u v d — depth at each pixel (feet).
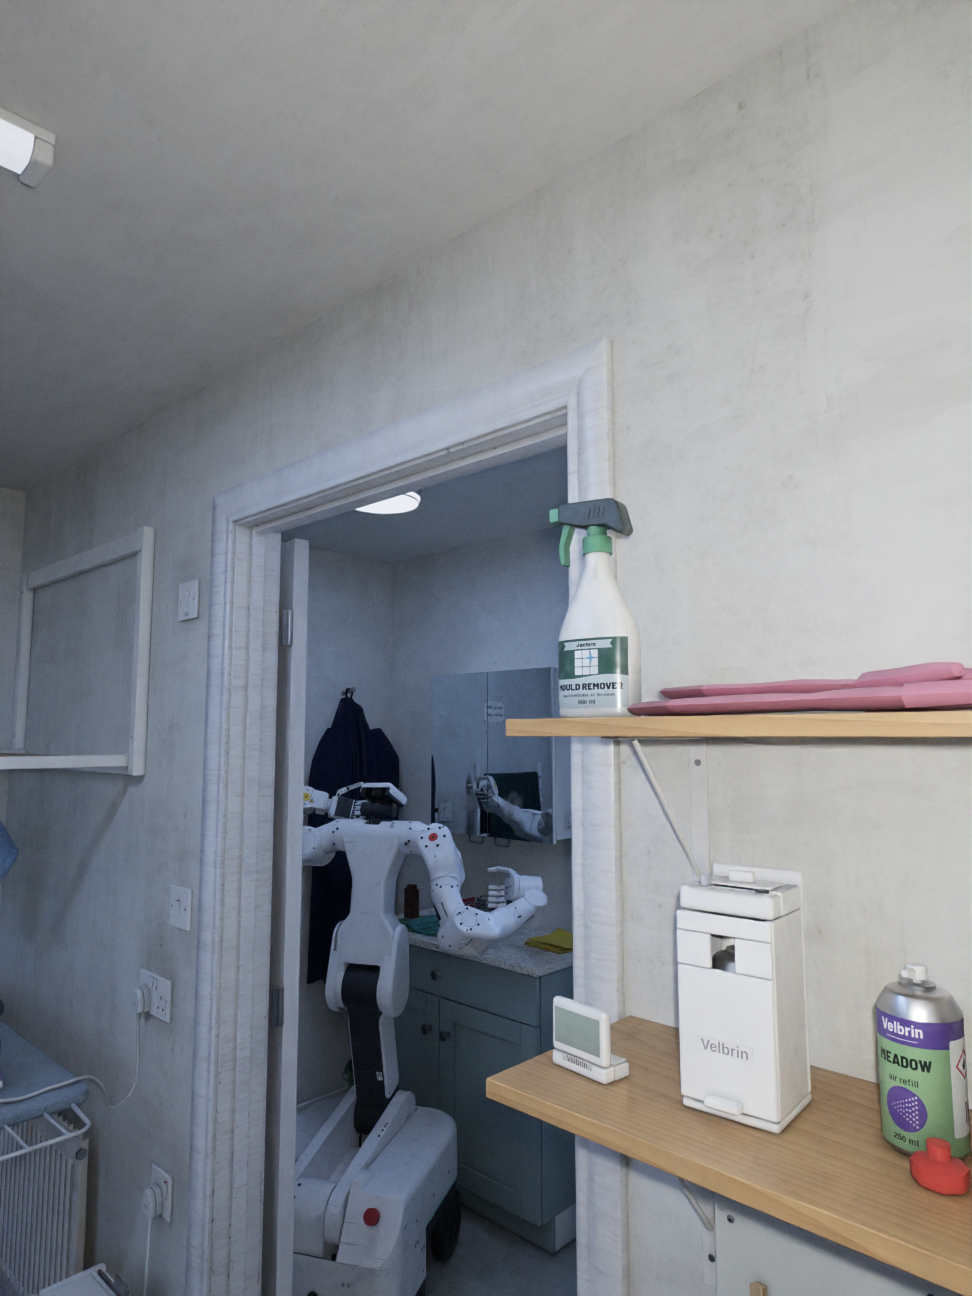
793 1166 2.087
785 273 3.009
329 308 5.010
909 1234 1.803
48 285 4.751
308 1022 10.800
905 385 2.690
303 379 5.193
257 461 5.506
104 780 6.815
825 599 2.816
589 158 3.700
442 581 11.664
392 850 8.379
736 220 3.164
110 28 3.022
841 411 2.828
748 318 3.097
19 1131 6.856
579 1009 2.666
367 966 8.266
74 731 7.343
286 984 5.664
